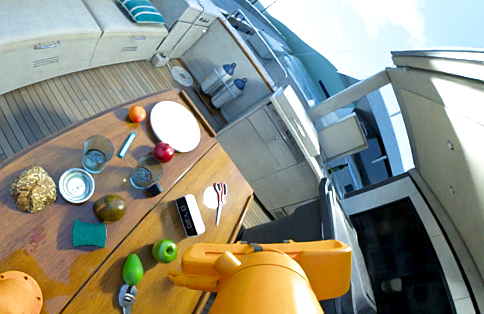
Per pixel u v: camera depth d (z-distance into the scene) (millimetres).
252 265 116
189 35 1764
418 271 2271
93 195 418
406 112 1525
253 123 1713
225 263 123
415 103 1201
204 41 1978
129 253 434
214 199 780
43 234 283
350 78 3924
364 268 955
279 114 1575
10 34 397
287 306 65
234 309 68
